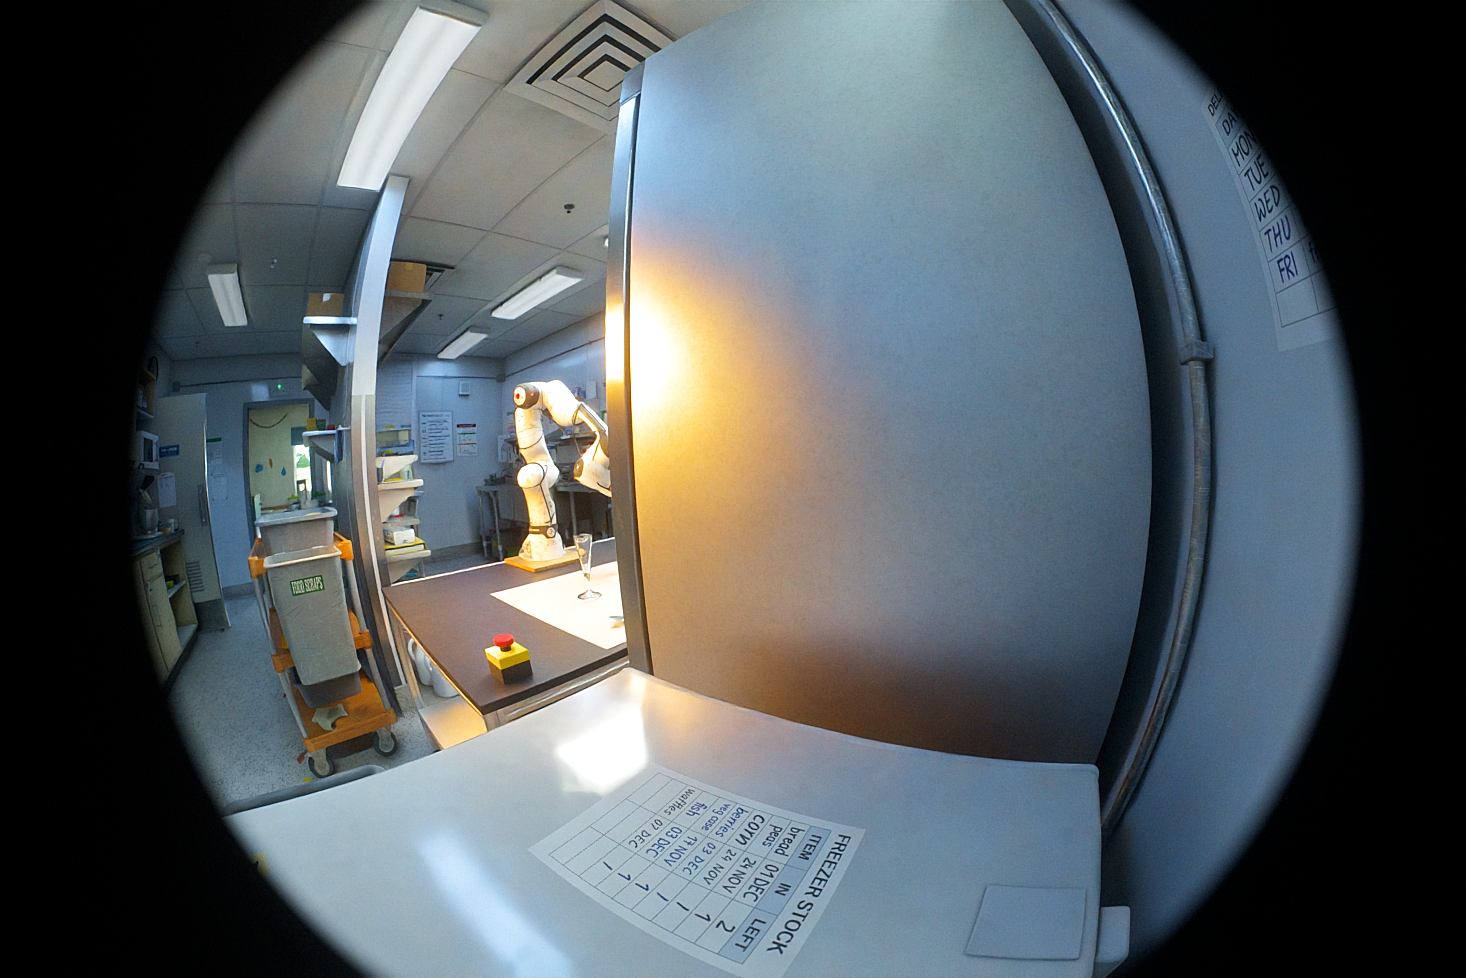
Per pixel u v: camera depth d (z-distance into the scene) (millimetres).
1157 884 115
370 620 1587
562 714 421
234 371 2220
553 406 1554
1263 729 86
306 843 124
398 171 1274
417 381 4433
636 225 611
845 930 161
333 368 1973
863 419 454
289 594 798
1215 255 148
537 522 1655
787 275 483
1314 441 77
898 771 314
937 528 421
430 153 1257
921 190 381
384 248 1365
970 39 290
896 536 446
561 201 2051
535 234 2377
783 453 511
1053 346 336
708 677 611
